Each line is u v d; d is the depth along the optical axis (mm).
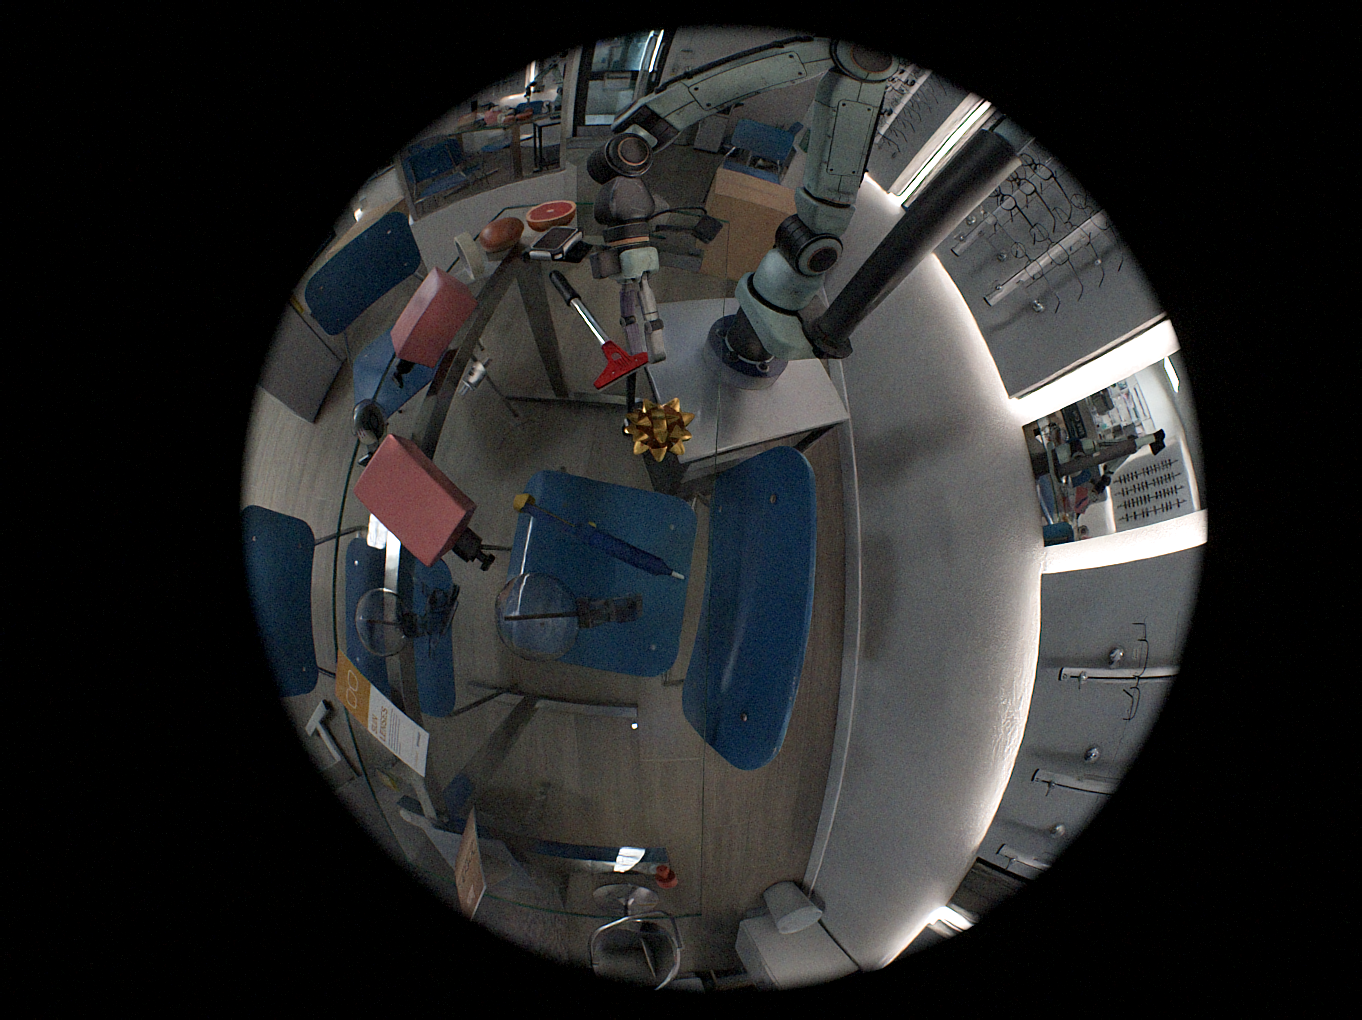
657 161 1735
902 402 1012
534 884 167
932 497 867
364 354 453
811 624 1179
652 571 331
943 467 826
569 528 312
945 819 453
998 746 432
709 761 946
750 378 534
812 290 367
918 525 919
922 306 856
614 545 322
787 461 368
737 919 677
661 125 121
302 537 224
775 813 945
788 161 1370
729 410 553
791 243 302
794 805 975
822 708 1115
